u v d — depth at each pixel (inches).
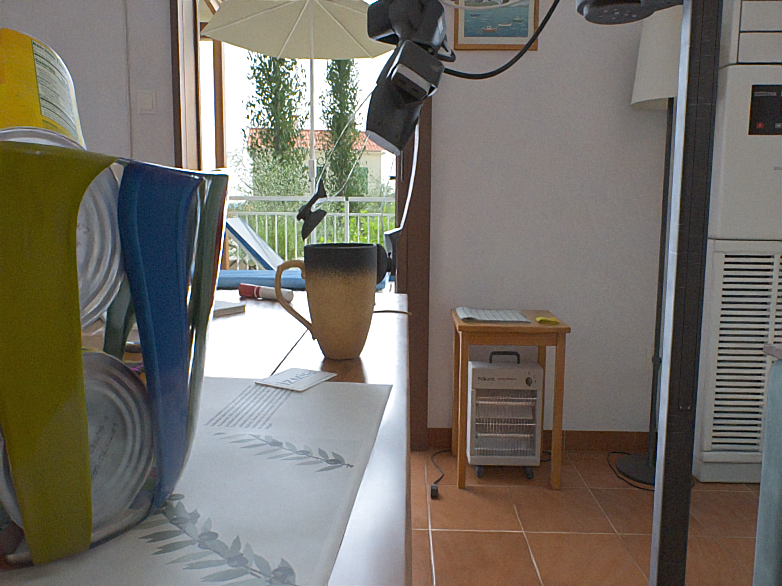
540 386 93.37
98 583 10.86
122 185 10.11
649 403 104.54
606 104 99.14
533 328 87.43
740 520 82.28
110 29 100.23
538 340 88.48
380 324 34.77
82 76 101.24
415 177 99.49
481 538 77.27
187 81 101.98
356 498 14.16
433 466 98.55
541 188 100.99
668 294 30.68
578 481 93.55
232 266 315.79
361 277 25.77
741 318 89.98
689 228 29.27
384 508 13.71
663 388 31.14
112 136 102.21
